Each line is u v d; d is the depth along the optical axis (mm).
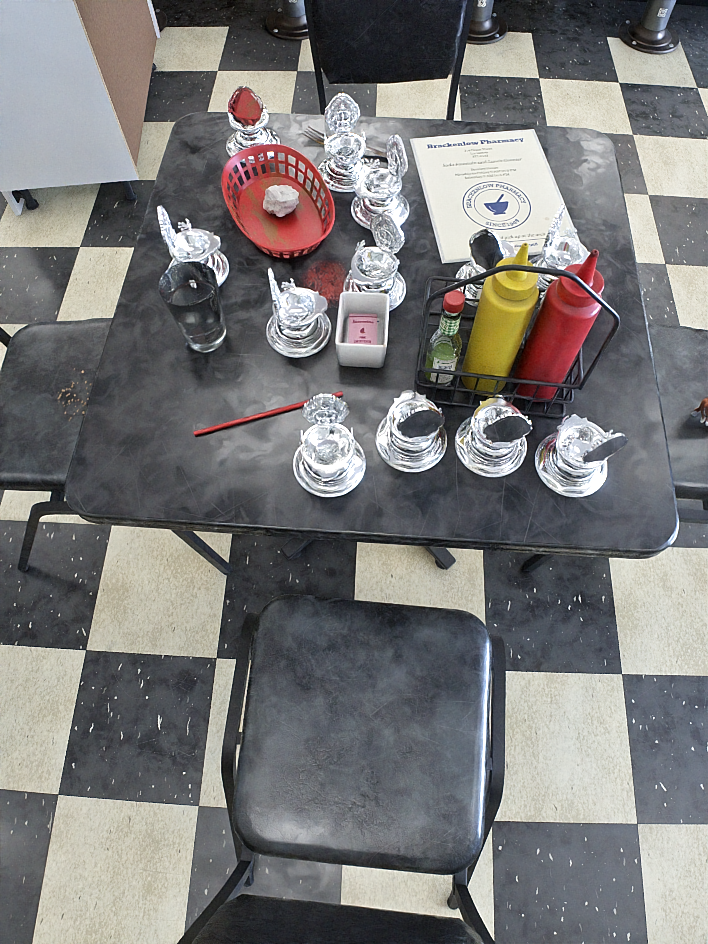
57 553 1503
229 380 827
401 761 886
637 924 1169
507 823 1251
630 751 1305
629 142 2114
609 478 763
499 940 1163
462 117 2168
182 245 874
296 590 1461
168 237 824
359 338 825
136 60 1964
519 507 748
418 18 1312
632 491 756
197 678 1378
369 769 882
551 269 571
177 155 1016
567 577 1468
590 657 1390
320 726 907
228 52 2349
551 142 1023
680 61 2322
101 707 1352
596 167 997
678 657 1386
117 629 1425
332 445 742
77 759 1307
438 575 1474
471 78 2266
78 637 1417
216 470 772
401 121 1047
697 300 1816
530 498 753
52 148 1776
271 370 833
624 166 2061
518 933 1167
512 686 1366
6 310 1821
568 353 701
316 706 919
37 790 1280
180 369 836
